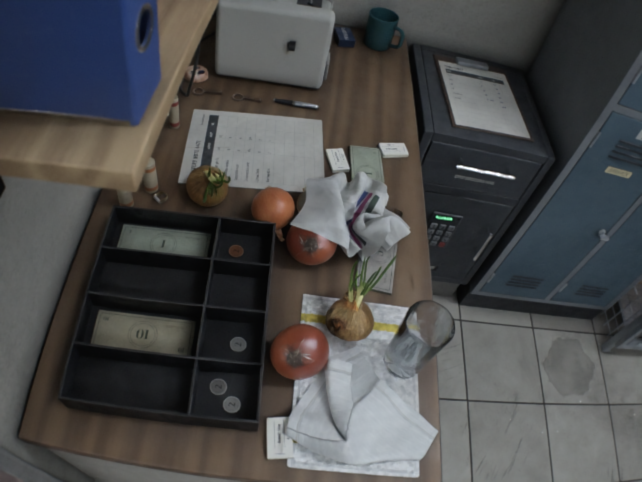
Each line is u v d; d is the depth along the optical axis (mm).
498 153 1177
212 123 1007
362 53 1260
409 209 967
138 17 275
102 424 636
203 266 787
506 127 1201
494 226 1409
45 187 648
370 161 1012
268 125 1032
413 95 1281
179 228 841
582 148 1112
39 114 314
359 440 664
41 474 672
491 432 1509
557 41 1234
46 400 635
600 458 1505
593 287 1619
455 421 1513
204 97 1052
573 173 1184
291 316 790
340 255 875
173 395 678
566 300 1701
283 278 827
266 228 842
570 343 1760
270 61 1055
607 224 1339
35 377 650
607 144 1092
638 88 947
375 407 701
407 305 840
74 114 315
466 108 1212
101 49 272
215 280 797
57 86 295
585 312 1792
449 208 1355
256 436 671
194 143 966
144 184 863
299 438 659
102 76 289
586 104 1083
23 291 617
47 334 712
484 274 1588
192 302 767
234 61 1057
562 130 1192
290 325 781
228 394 695
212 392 691
